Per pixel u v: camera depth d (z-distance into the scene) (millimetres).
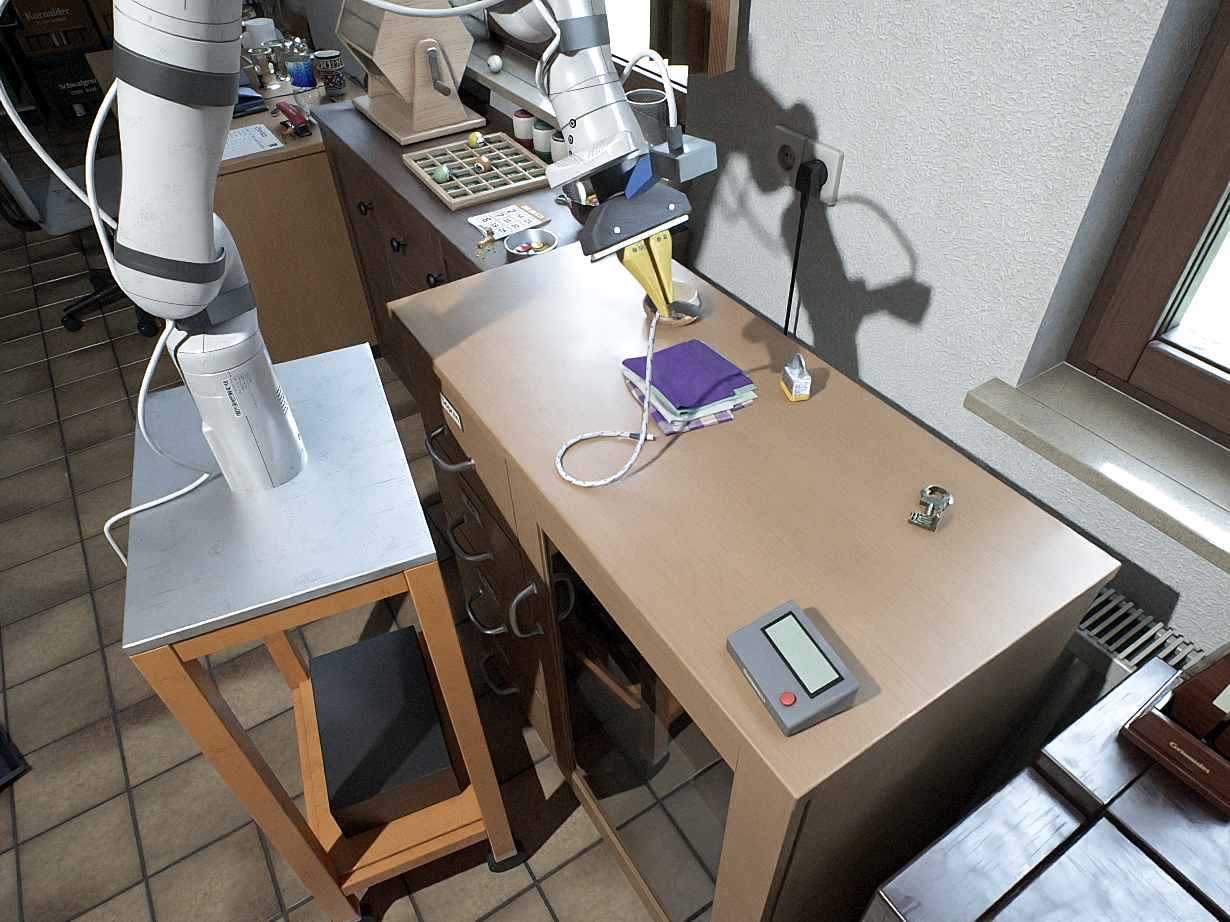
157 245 720
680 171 664
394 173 1752
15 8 4337
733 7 1153
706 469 921
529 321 1164
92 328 2904
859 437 955
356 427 1030
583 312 1179
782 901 853
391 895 1449
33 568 2055
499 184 1678
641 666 999
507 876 1467
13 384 2659
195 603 825
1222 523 863
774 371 1058
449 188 1670
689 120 1415
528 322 1163
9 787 1621
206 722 900
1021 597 775
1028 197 934
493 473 1094
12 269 3256
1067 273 946
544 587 1099
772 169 1266
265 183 2192
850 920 1204
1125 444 961
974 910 706
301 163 2214
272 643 1436
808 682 682
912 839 1091
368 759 1304
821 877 895
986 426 1116
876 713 688
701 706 763
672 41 1214
